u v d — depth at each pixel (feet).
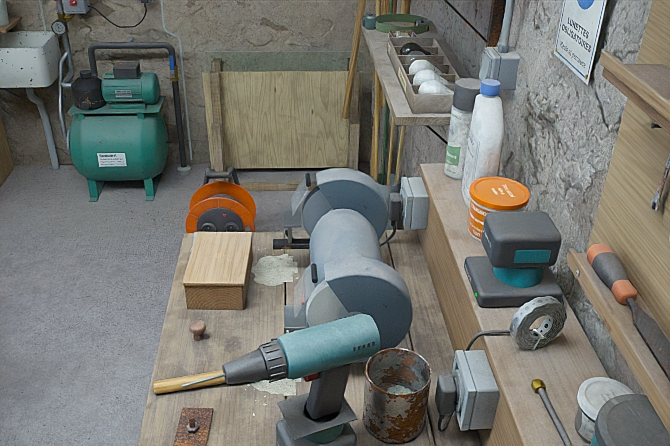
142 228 10.274
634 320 2.464
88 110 10.346
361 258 3.435
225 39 10.934
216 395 3.619
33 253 9.649
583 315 3.517
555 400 2.895
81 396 7.369
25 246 9.794
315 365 2.825
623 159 2.778
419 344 3.998
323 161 11.698
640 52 2.619
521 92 4.372
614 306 2.594
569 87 3.620
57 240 9.946
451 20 6.232
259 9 10.726
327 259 3.699
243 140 11.346
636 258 2.685
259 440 3.370
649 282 2.587
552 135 3.994
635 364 2.333
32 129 11.570
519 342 3.103
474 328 3.483
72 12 10.125
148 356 7.930
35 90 11.180
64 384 7.513
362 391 3.672
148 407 3.534
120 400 7.337
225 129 11.197
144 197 11.067
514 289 3.408
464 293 3.599
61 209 10.693
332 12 10.806
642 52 2.604
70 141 10.391
